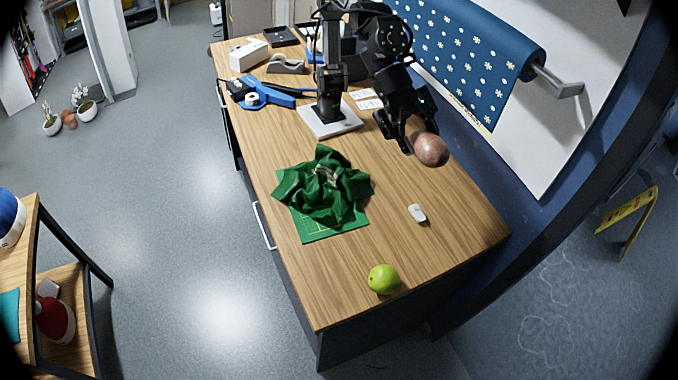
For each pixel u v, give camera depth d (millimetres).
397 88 579
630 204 1726
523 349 1427
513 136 729
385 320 896
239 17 2283
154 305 1436
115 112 2373
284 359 1366
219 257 1669
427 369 1373
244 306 1514
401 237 803
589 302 1596
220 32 3360
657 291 1606
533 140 673
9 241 684
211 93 2576
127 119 2319
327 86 929
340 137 1011
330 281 715
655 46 321
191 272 1591
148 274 1541
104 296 1402
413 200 879
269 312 1510
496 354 1417
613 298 1603
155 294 1476
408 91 615
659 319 1442
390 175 929
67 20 3183
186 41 3215
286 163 926
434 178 937
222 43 1376
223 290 1553
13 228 696
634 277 1704
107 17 1946
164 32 3403
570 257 1818
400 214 847
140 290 1473
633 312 1515
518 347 1436
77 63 2989
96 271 1298
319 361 1034
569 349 1401
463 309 1150
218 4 3402
